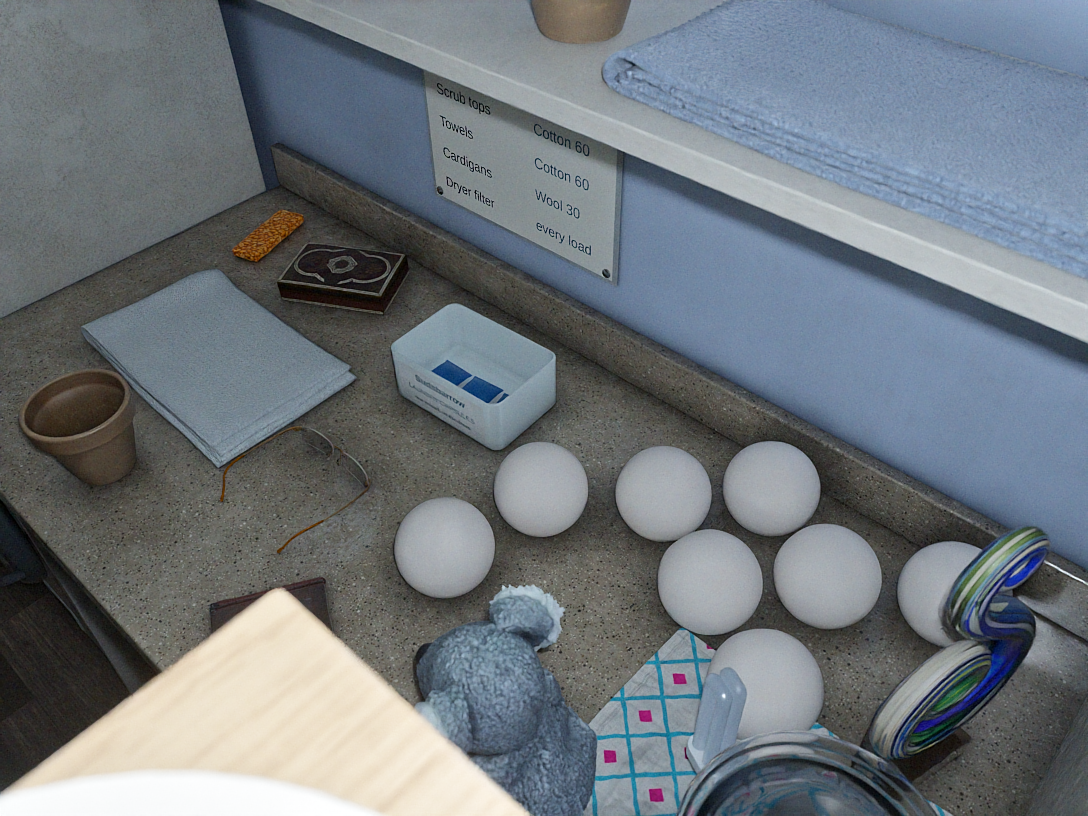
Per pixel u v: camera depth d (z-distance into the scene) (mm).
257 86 1424
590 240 1081
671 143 586
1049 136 541
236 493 1033
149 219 1386
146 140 1326
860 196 536
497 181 1140
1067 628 885
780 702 761
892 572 941
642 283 1066
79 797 170
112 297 1297
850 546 860
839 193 539
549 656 879
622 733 821
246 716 214
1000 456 858
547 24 688
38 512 1018
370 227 1377
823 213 536
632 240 1040
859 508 991
